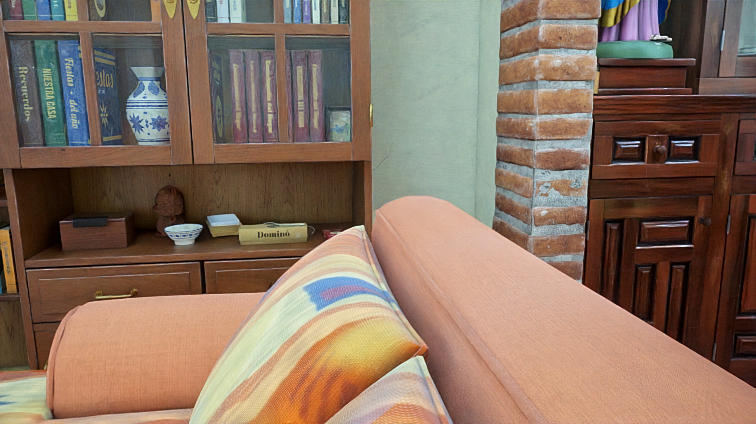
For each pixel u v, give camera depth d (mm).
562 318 402
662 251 1638
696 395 296
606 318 400
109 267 1450
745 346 1726
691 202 1621
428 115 1872
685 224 1634
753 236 1664
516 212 1526
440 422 360
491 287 485
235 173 1788
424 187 1916
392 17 1797
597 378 320
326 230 1657
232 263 1493
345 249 752
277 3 1369
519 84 1485
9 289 1592
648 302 1678
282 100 1413
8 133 1337
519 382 349
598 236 1600
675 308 1679
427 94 1859
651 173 1585
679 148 1581
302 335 538
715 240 1658
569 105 1390
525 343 379
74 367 909
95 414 907
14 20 1296
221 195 1794
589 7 1346
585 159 1419
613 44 1593
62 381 905
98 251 1508
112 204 1753
